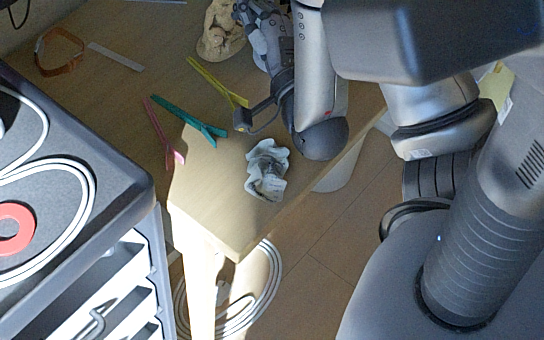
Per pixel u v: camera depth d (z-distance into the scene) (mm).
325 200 1836
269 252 1738
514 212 411
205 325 1181
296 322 1635
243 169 940
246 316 1632
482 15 308
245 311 1637
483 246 445
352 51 339
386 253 594
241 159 949
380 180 1883
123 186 845
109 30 1077
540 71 334
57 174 849
